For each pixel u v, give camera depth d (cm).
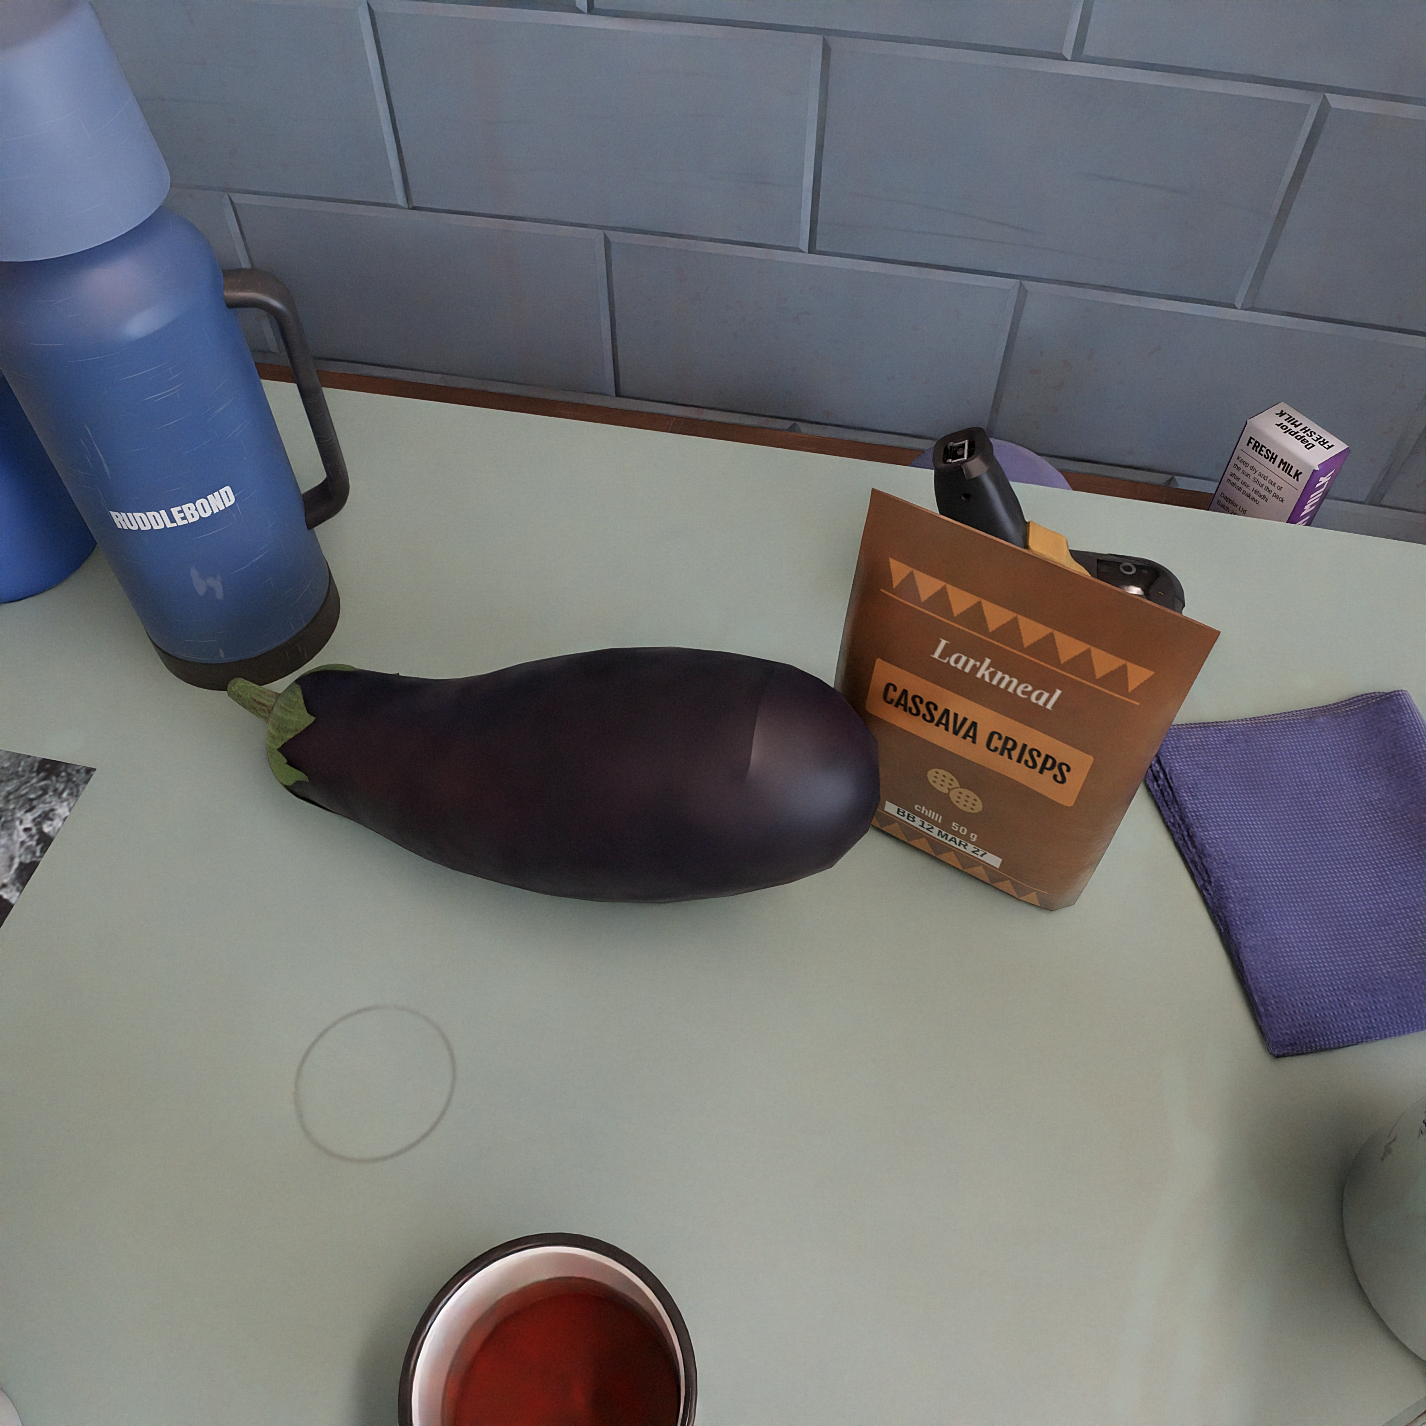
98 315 43.1
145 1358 41.4
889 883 53.2
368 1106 47.1
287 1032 48.9
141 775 56.7
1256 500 99.9
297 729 50.7
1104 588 39.7
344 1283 43.1
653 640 61.8
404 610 63.1
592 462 70.2
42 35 37.0
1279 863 53.0
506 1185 45.2
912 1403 40.7
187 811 55.5
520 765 44.8
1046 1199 44.9
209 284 46.1
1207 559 65.4
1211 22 86.8
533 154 107.3
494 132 106.3
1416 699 59.5
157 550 51.8
